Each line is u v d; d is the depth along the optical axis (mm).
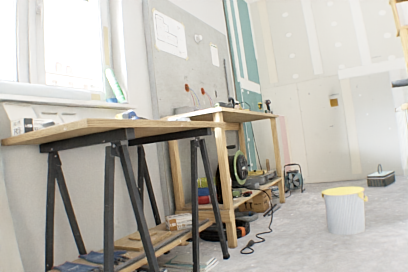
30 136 1021
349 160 3579
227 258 1650
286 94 3959
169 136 1649
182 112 2157
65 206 1301
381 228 1731
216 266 1572
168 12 2301
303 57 3839
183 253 1844
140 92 1998
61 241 1338
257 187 2411
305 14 3807
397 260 1261
